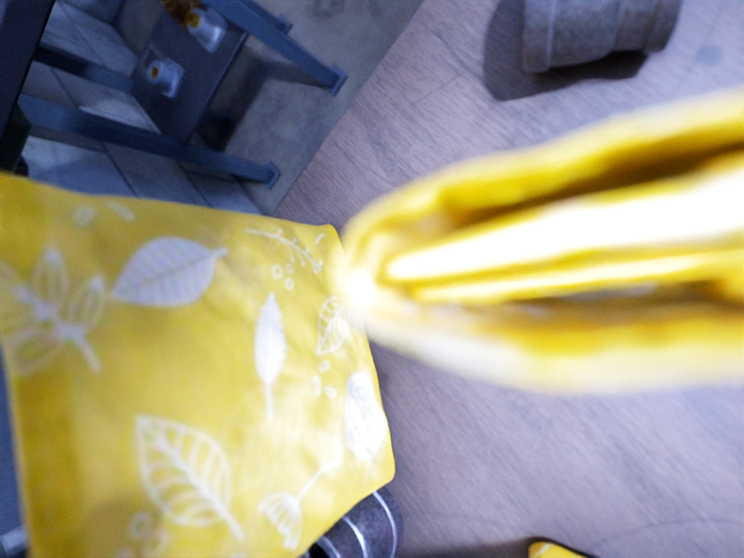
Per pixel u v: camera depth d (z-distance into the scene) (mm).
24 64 297
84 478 83
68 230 93
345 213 204
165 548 93
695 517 142
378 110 195
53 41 1313
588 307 95
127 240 105
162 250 113
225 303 126
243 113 1434
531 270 78
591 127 154
